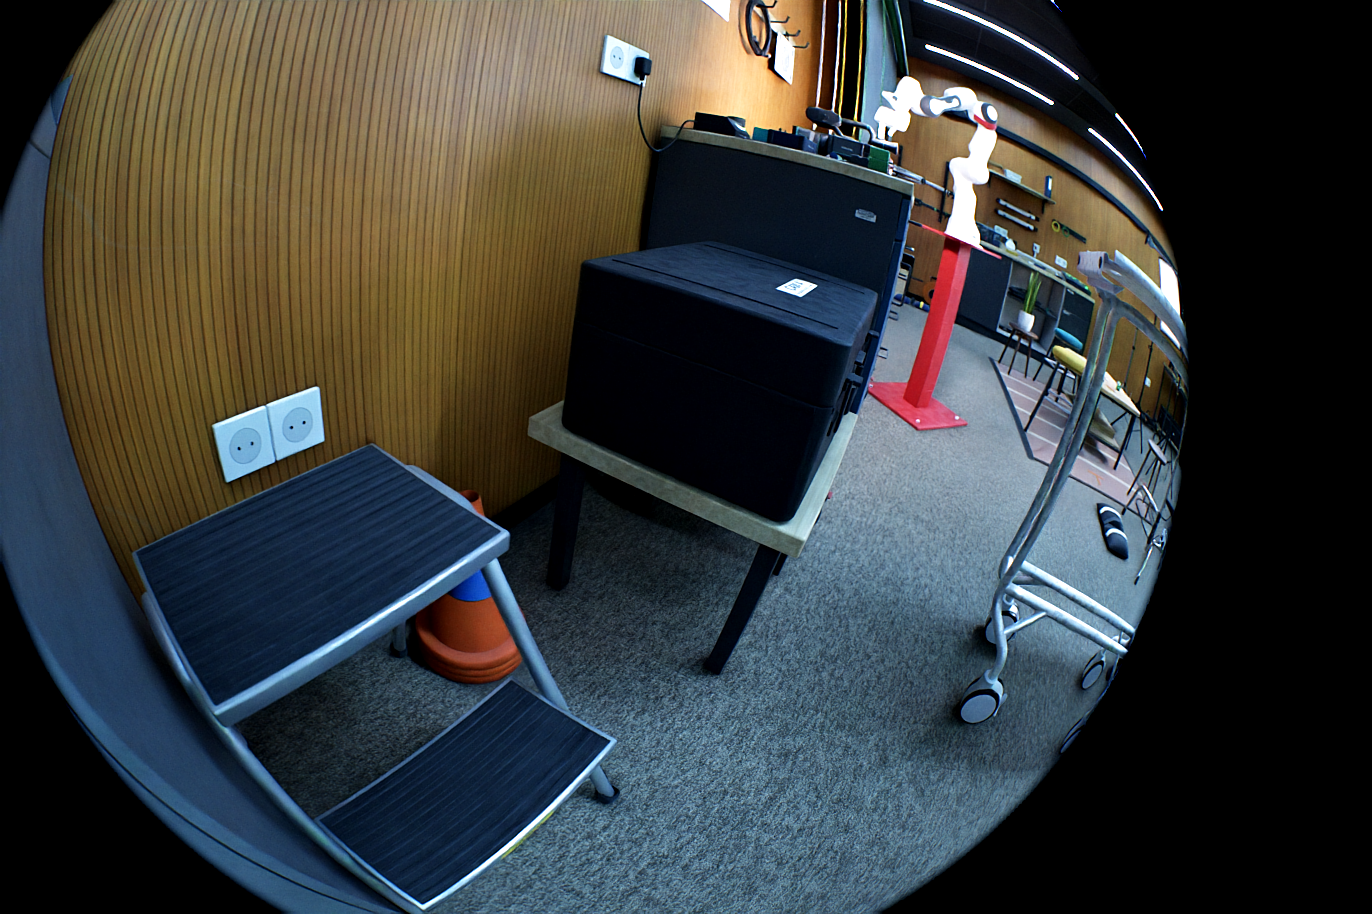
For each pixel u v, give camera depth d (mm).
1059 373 3597
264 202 516
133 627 297
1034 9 1260
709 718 784
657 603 1048
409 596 412
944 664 848
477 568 481
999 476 1651
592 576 1105
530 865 494
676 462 740
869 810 544
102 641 143
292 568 404
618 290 716
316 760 585
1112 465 1827
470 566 470
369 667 795
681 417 716
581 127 946
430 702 757
